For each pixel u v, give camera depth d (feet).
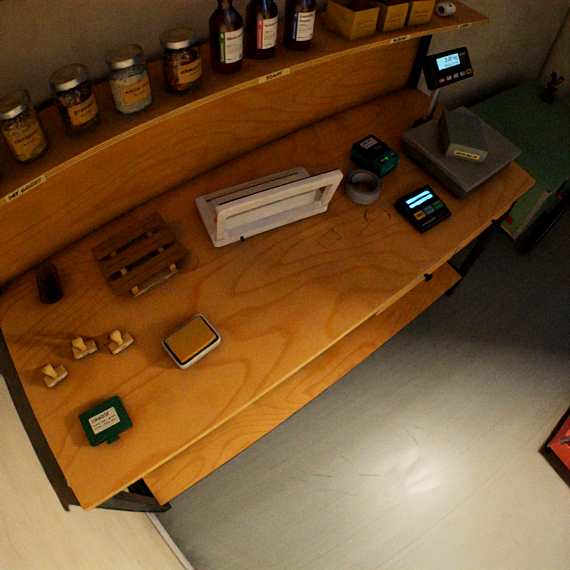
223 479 5.439
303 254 3.853
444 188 4.465
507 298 7.327
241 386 3.184
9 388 3.046
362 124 4.918
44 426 2.842
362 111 5.063
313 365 5.733
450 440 5.926
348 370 5.731
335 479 5.554
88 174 3.303
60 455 2.747
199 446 5.042
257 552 4.947
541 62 8.390
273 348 3.366
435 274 6.664
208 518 5.135
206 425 3.004
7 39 2.069
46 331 3.252
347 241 3.968
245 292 3.607
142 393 3.080
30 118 2.039
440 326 6.927
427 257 3.950
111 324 3.349
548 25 7.097
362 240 3.989
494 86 7.682
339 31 3.193
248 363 3.285
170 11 2.767
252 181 4.149
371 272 3.810
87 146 2.313
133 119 2.459
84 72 2.085
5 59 2.164
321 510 5.314
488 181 4.612
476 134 4.275
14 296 3.387
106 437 2.821
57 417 2.895
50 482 2.686
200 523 5.087
